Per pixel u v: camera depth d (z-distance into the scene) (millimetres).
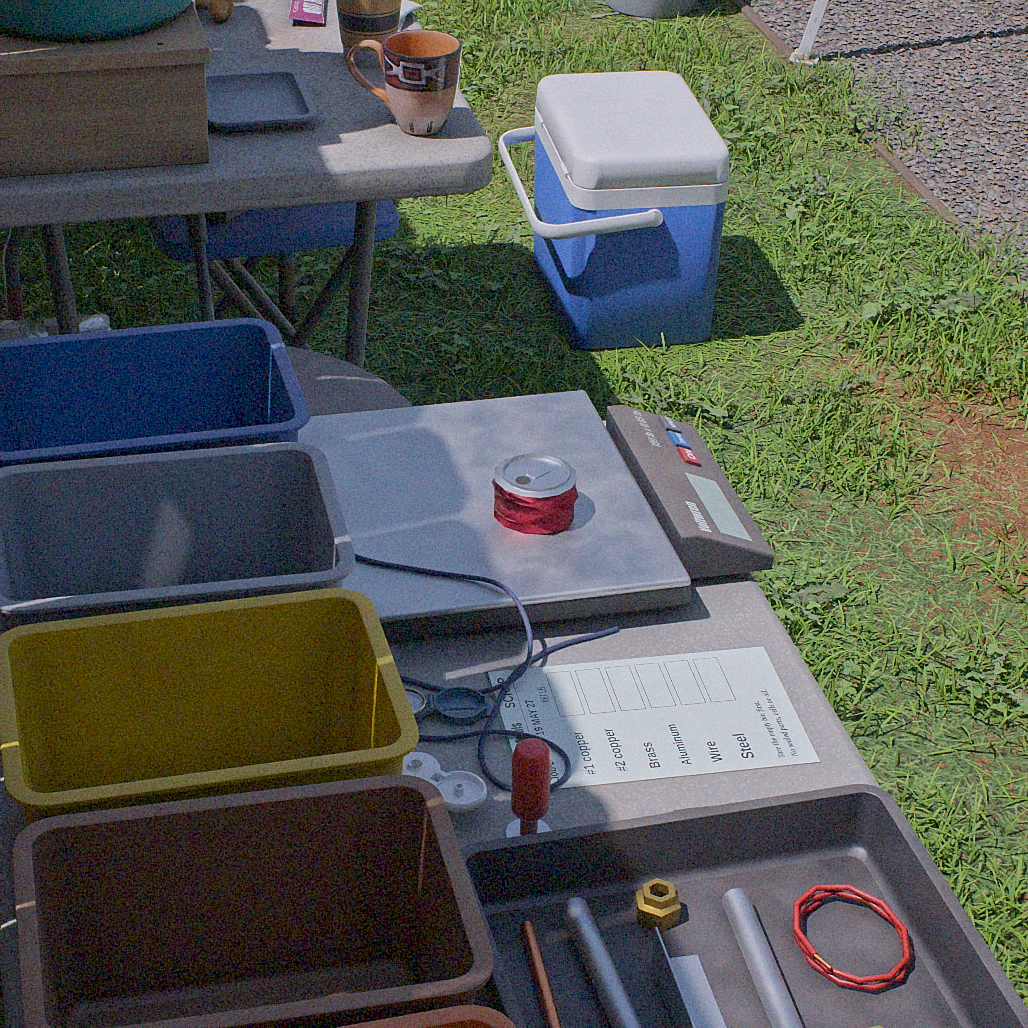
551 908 1426
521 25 4899
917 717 2833
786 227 4059
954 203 4170
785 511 3239
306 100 2516
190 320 3681
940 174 4292
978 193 4222
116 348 1779
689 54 4762
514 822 1488
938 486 3311
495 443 1842
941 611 3034
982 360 3615
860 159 4334
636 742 1578
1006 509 3261
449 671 1644
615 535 1729
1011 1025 1302
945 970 1380
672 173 3477
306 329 3037
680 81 3725
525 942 1390
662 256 3555
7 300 3529
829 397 3475
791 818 1458
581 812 1513
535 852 1415
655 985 1371
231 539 1661
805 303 3803
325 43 2718
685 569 1733
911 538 3189
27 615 1466
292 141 2461
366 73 2639
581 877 1434
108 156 2372
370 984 1364
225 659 1479
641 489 1809
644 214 3494
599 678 1641
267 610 1468
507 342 3645
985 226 4089
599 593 1668
